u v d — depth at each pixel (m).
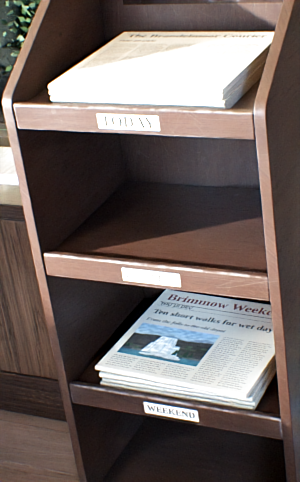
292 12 1.476
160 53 1.639
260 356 1.775
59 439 2.294
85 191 1.818
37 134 1.660
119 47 1.699
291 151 1.526
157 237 1.727
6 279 2.221
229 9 1.708
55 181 1.723
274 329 1.572
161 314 1.942
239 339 1.831
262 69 1.585
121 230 1.768
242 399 1.697
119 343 1.871
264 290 1.549
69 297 1.799
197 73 1.525
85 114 1.538
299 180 1.573
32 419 2.374
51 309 1.750
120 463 2.007
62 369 1.806
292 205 1.552
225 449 2.003
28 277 2.191
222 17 1.720
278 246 1.509
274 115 1.444
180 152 1.877
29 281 2.195
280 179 1.491
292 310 1.597
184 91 1.474
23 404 2.381
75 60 1.748
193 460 1.986
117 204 1.865
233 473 1.938
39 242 1.694
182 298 1.985
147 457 2.012
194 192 1.868
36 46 1.635
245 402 1.699
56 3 1.678
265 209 1.480
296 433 1.672
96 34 1.806
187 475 1.950
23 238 2.146
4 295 2.246
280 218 1.506
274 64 1.437
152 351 1.833
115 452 2.013
